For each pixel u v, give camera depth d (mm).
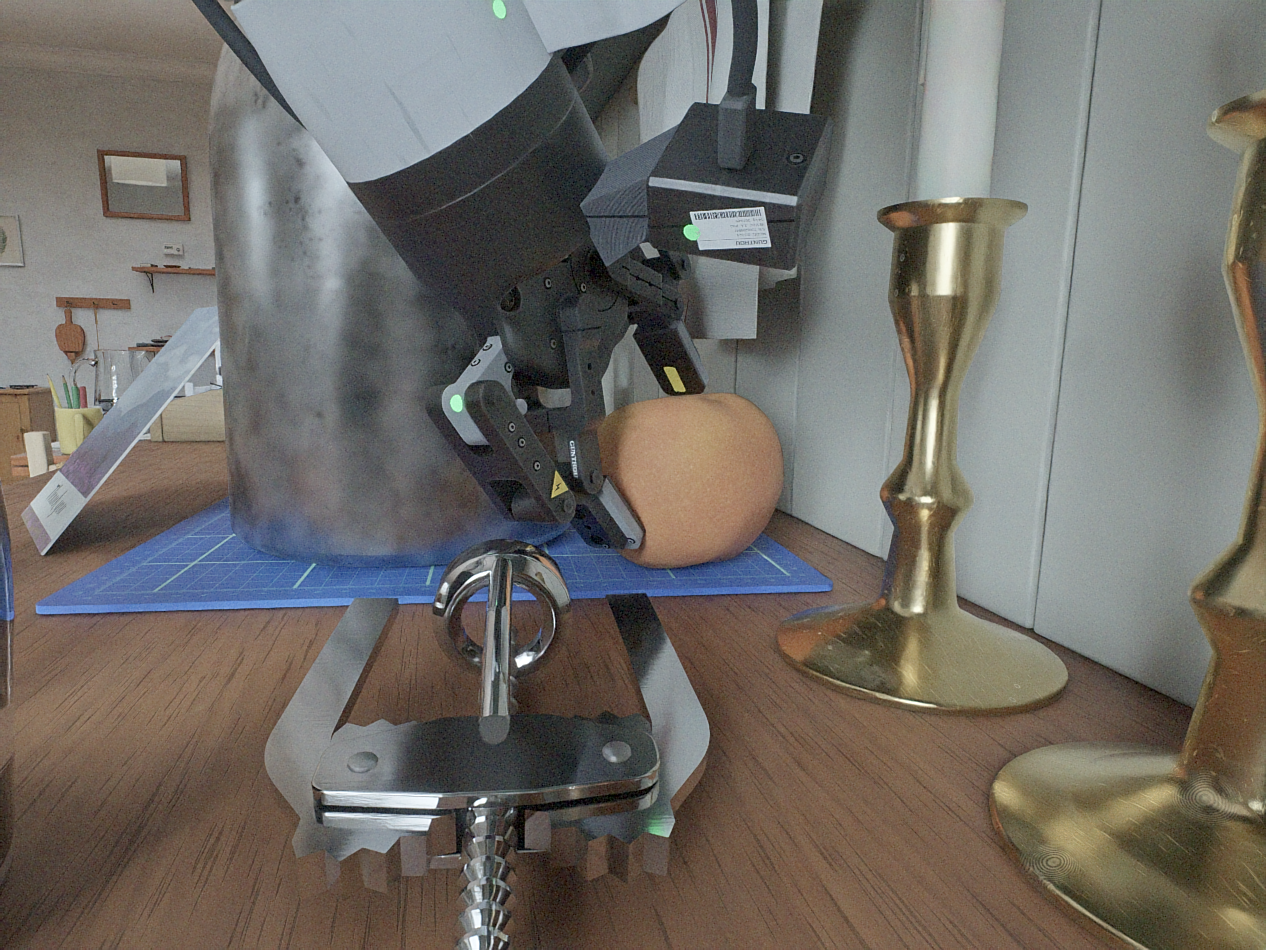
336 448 312
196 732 198
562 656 252
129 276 5110
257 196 305
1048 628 274
